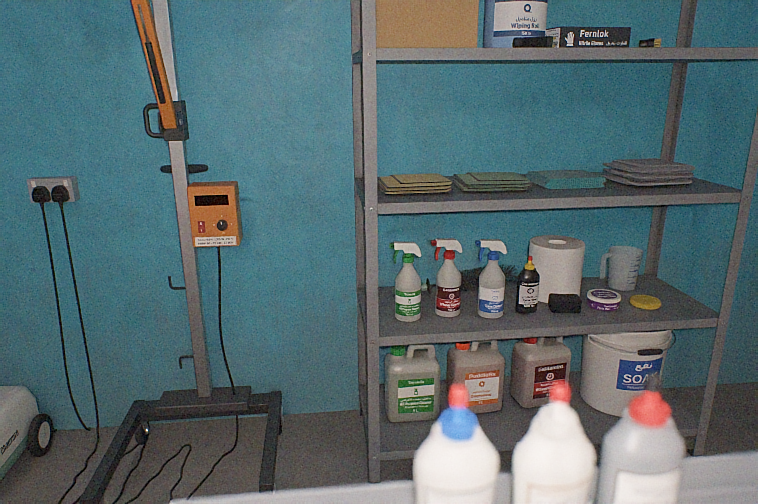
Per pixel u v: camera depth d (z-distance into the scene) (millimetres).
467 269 2228
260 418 2301
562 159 2140
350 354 2280
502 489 621
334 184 2069
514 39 1633
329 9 1894
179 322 2158
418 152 2070
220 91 1931
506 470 1988
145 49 1562
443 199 1690
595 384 2106
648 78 2086
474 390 2068
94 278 2071
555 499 509
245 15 1870
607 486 538
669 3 2015
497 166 2119
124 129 1932
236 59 1907
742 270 2372
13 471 2000
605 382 2070
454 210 1674
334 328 2238
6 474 1985
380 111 2011
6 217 1973
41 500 1861
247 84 1934
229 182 1874
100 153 1946
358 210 2095
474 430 501
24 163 1927
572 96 2074
